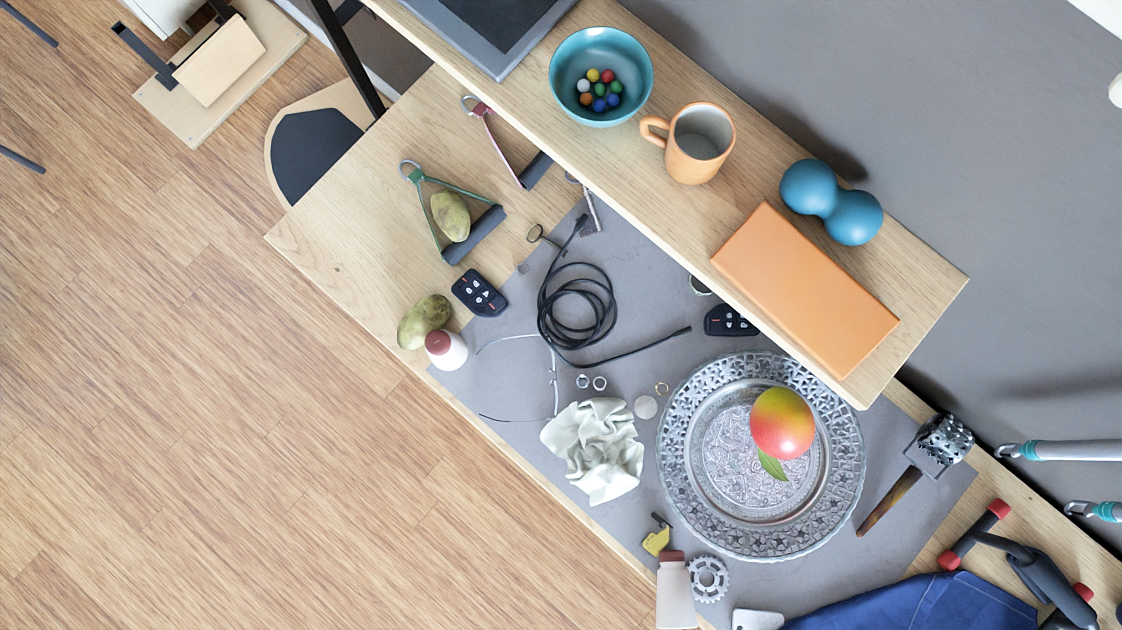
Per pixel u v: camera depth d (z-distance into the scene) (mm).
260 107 2186
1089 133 564
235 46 2081
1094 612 991
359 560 1957
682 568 1079
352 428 2020
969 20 559
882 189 816
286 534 1968
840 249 837
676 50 880
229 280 2091
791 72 763
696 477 1141
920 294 829
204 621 1926
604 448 1130
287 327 2068
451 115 1247
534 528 1977
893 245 839
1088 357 795
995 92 597
